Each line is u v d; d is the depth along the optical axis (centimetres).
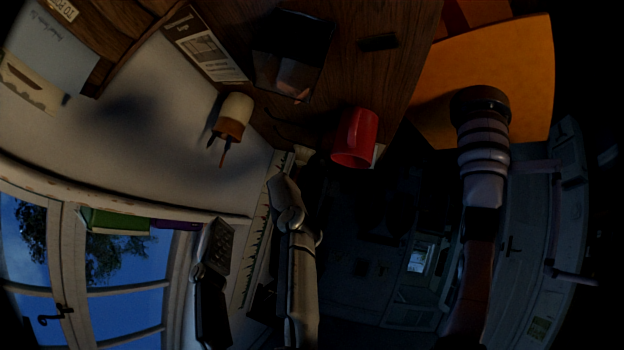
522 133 38.1
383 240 244.9
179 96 36.0
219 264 8.7
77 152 17.2
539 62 16.0
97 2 7.3
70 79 10.2
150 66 26.9
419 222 333.2
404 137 197.3
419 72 22.0
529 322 40.8
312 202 156.2
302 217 7.1
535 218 75.3
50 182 11.3
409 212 239.0
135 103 26.5
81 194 16.9
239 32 24.0
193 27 23.3
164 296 61.2
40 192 9.4
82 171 18.5
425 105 52.7
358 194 271.9
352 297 232.8
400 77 24.4
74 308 17.8
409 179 260.0
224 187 59.2
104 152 22.4
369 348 154.2
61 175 14.4
